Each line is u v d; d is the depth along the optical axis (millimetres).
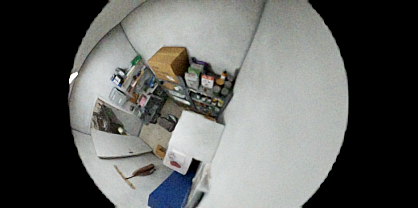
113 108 2449
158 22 577
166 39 848
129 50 1030
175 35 769
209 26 586
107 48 439
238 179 143
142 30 676
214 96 1082
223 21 497
